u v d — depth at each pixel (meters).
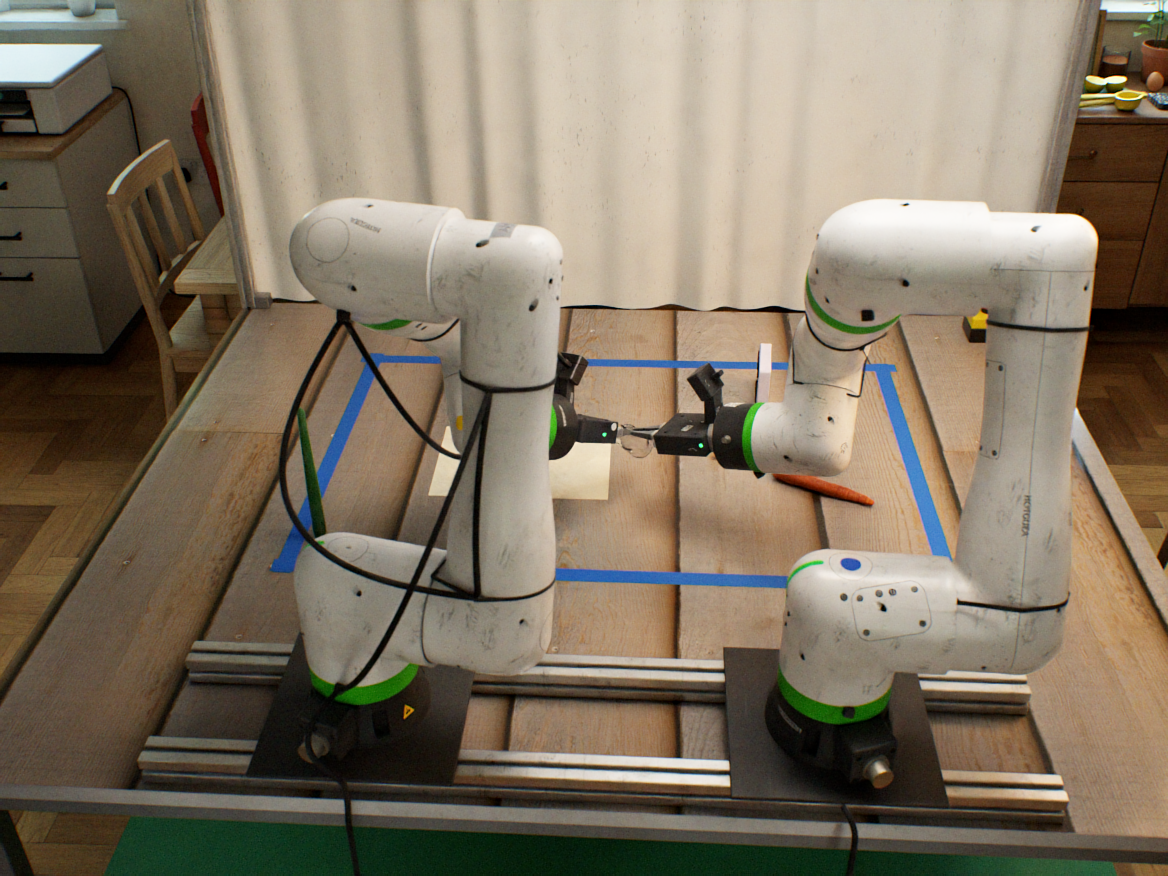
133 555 1.859
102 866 2.226
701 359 2.351
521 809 1.445
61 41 3.781
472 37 2.260
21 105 3.478
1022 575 1.302
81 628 1.720
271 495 1.987
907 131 2.300
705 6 2.197
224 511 1.952
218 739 1.488
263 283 2.570
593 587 1.782
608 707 1.579
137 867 1.955
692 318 2.496
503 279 1.200
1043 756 1.500
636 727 1.549
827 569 1.352
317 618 1.377
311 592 1.373
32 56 3.571
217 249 2.749
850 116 2.298
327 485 2.009
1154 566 1.807
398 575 1.358
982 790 1.407
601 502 1.960
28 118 3.509
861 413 2.178
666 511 1.937
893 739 1.378
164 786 1.478
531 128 2.341
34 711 1.586
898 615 1.323
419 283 1.215
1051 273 1.250
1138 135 3.322
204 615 1.741
